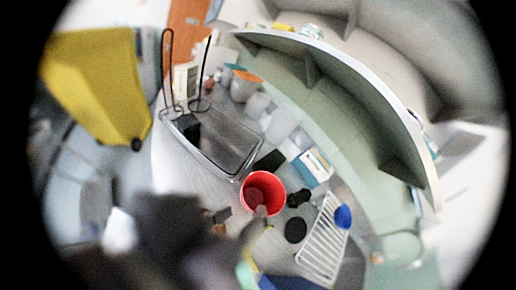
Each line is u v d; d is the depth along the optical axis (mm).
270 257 136
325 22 201
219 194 212
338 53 112
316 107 414
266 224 67
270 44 337
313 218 269
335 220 246
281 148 448
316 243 194
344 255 242
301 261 138
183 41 780
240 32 264
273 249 156
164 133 213
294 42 174
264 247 155
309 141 463
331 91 341
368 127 265
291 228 213
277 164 363
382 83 77
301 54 259
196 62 443
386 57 113
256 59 560
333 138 394
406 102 113
